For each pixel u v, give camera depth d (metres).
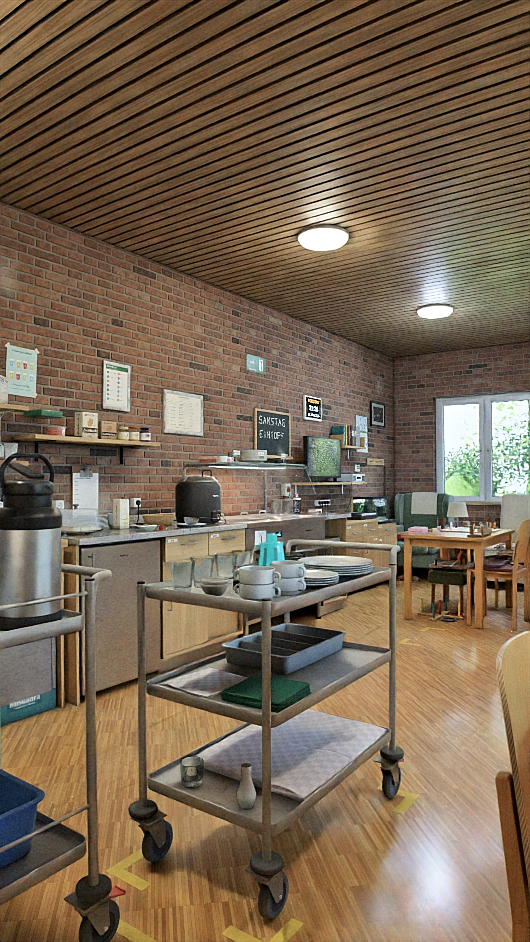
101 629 3.379
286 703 1.721
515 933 0.951
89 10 2.116
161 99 2.656
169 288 4.811
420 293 5.504
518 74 2.464
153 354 4.658
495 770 2.479
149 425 4.619
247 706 1.734
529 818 1.085
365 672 2.061
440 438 8.068
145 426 4.583
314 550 5.065
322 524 5.353
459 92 2.597
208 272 4.948
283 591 1.827
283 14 2.150
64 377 3.992
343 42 2.296
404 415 8.272
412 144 3.048
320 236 4.077
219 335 5.313
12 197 3.575
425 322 6.520
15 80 2.497
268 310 5.930
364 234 4.193
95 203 3.680
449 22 2.178
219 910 1.657
